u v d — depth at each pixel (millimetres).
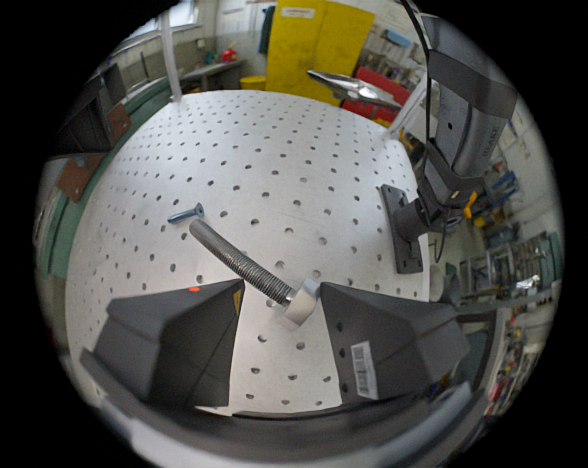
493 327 204
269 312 182
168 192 204
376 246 238
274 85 1115
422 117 872
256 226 214
